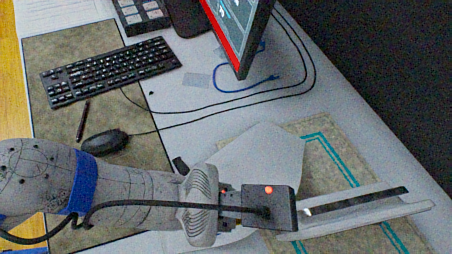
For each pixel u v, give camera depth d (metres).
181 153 0.589
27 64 0.725
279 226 0.206
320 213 0.383
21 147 0.193
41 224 1.207
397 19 0.496
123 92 0.660
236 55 0.537
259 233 0.506
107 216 0.233
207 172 0.254
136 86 0.676
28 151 0.193
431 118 0.503
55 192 0.194
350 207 0.409
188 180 0.268
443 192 0.528
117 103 0.654
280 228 0.205
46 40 0.765
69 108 0.653
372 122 0.605
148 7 0.754
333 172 0.551
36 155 0.195
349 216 0.399
